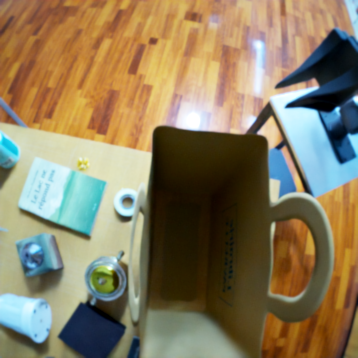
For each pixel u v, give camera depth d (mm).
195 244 587
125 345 511
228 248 442
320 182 704
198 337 365
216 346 325
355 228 1584
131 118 1644
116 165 618
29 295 517
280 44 1926
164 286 557
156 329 403
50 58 1721
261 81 1803
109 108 1650
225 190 498
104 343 475
